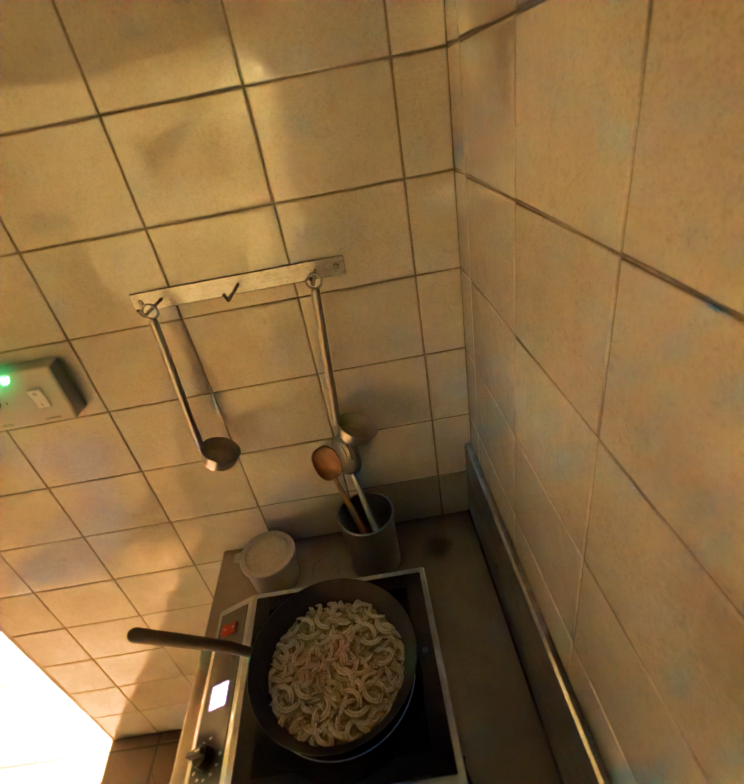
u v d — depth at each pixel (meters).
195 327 0.811
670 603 0.318
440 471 1.023
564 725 0.591
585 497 0.431
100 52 0.605
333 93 0.645
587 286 0.355
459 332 0.850
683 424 0.270
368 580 0.859
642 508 0.332
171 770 1.448
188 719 0.803
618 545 0.381
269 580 0.942
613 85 0.278
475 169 0.595
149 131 0.655
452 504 1.079
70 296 0.768
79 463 0.947
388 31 0.615
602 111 0.294
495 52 0.456
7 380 0.794
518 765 0.675
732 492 0.240
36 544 1.058
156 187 0.692
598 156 0.308
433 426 0.959
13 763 1.541
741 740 0.269
